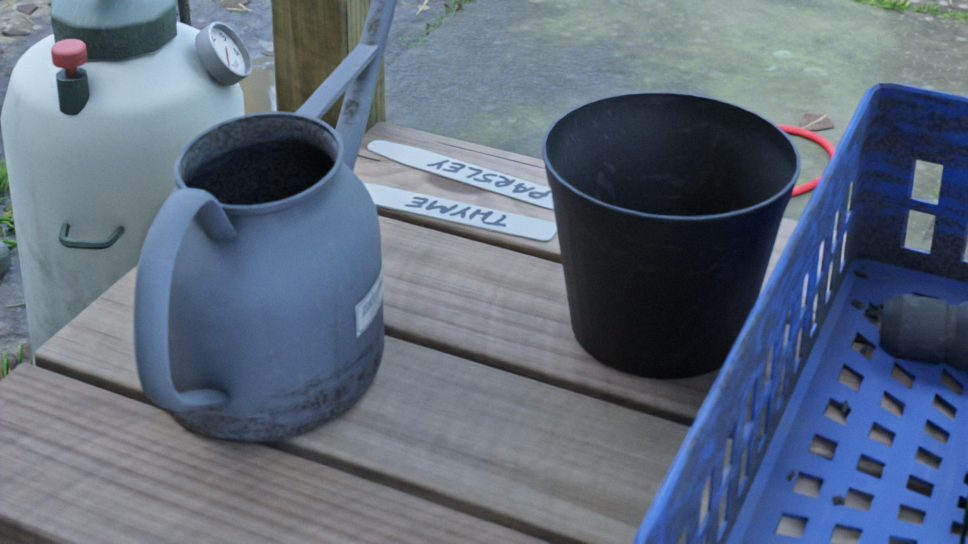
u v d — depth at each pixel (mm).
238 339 768
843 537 739
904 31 1873
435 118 1693
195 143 820
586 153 888
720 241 789
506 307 901
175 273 774
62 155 1127
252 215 765
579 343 871
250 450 796
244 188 881
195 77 1156
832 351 857
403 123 1684
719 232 785
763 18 1907
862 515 746
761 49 1834
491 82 1765
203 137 825
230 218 766
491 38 1863
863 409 814
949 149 880
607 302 826
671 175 905
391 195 1006
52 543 746
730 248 796
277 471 782
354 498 765
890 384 832
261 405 785
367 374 826
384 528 747
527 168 1037
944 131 876
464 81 1768
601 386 839
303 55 1047
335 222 790
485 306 902
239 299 762
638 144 901
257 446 798
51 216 1154
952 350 830
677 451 793
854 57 1814
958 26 1882
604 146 895
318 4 1025
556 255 950
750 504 751
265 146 856
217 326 766
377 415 819
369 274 808
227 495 767
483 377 846
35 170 1144
